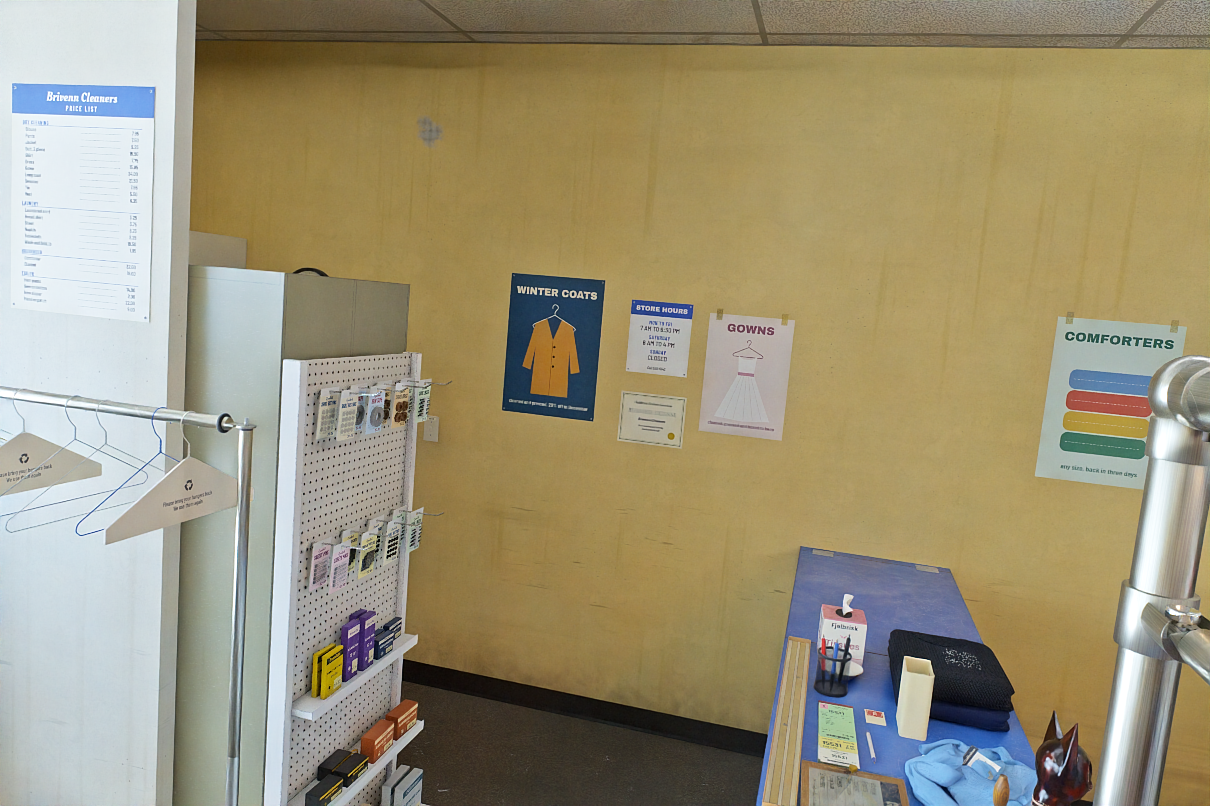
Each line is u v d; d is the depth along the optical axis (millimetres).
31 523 2256
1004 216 3175
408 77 3740
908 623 2669
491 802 3108
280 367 2096
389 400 2481
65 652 2265
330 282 2259
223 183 4029
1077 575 3219
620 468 3647
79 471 2028
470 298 3756
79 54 2086
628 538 3666
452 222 3747
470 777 3257
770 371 3446
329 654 2274
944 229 3233
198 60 4005
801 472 3451
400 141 3777
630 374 3599
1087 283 3124
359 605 2529
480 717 3723
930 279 3261
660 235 3514
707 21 3125
